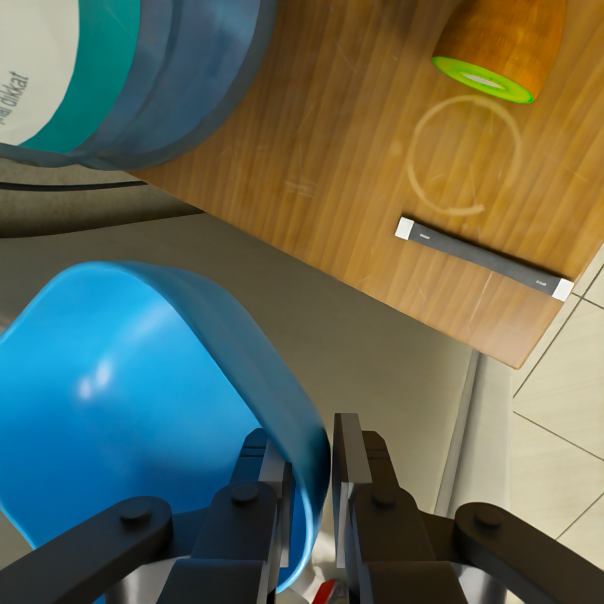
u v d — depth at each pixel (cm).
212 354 8.9
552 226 23.0
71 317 11.9
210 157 29.9
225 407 14.2
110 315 13.0
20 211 43.5
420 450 34.9
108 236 48.0
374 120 24.7
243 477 9.0
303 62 25.0
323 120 25.9
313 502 9.3
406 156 24.7
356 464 9.1
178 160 31.0
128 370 14.9
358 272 28.6
